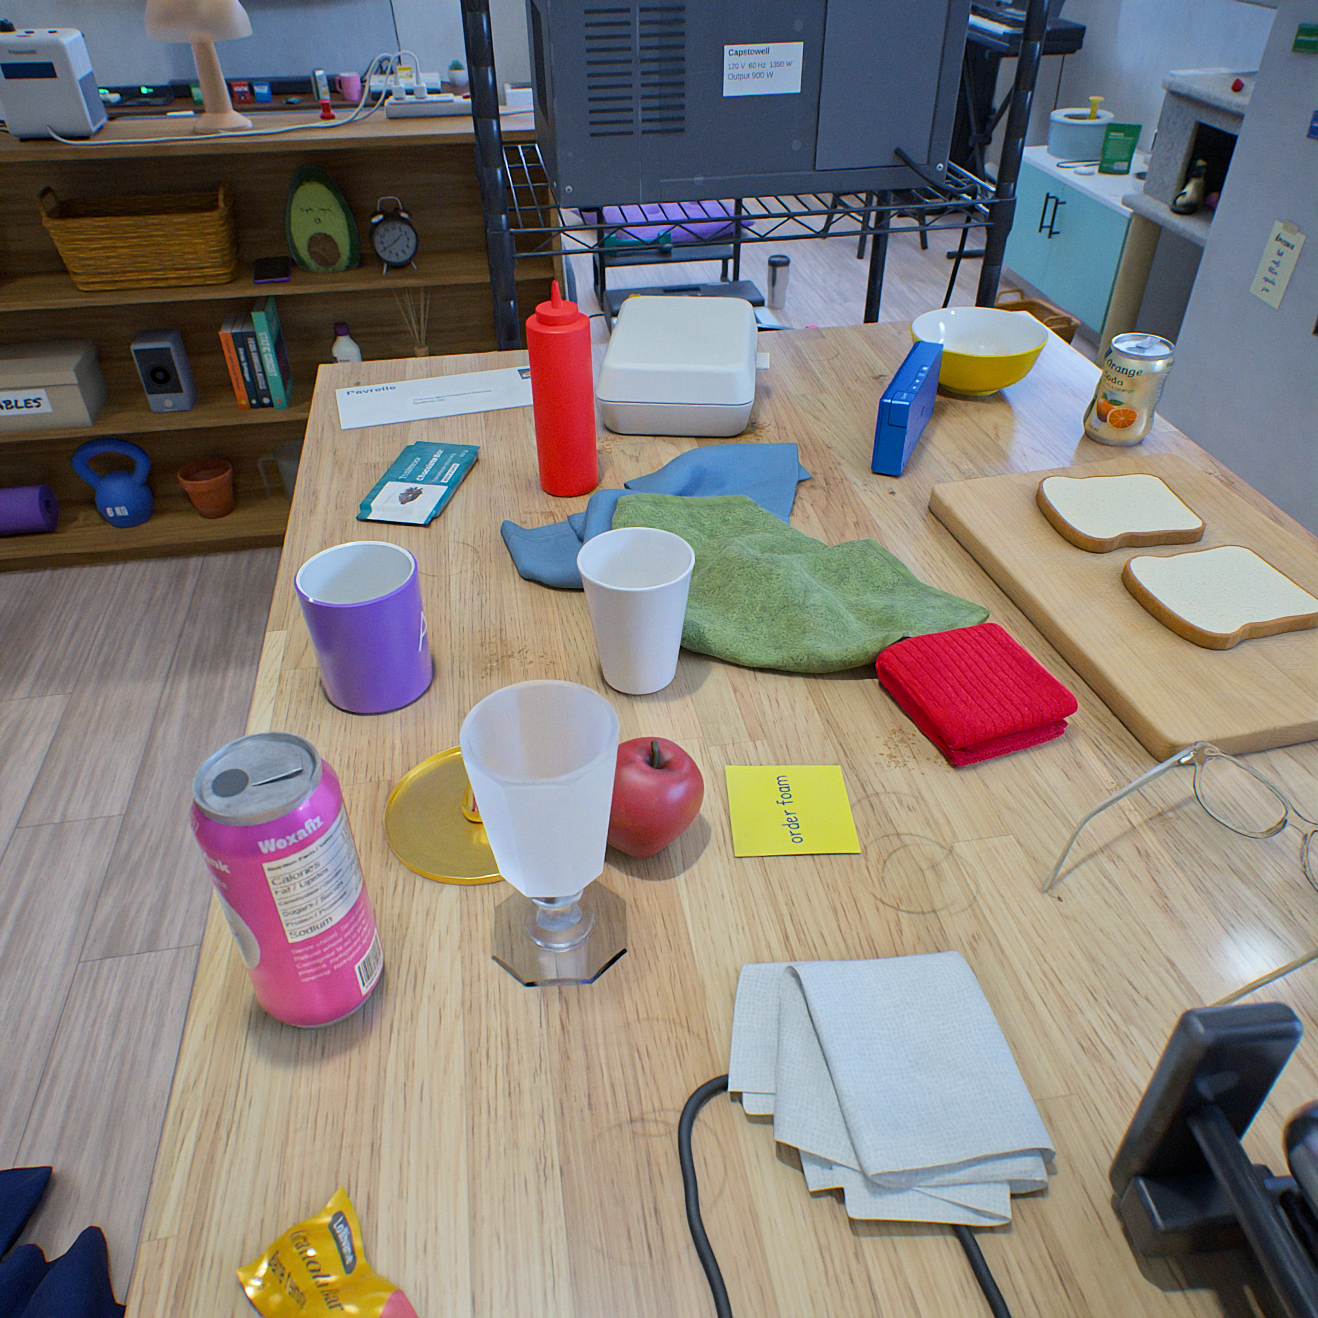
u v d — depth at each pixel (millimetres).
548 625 842
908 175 1325
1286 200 2211
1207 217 2973
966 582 883
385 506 977
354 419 1139
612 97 1217
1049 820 670
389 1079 536
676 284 4195
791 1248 471
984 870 639
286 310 2509
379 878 639
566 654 812
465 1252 471
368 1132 515
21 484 2651
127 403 2501
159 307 2460
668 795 611
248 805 473
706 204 4649
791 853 648
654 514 889
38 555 2539
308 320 2531
